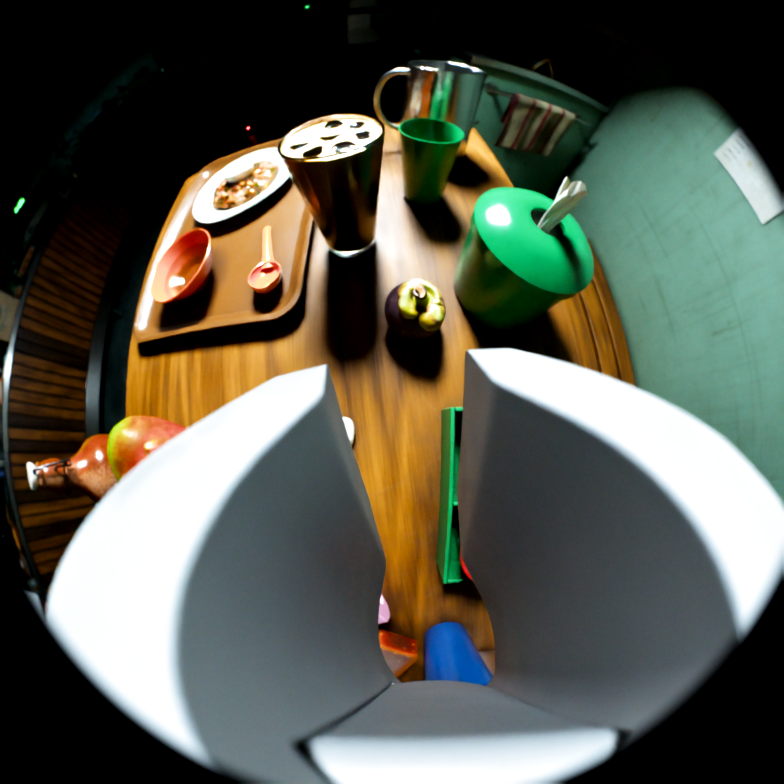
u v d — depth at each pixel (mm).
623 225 480
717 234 171
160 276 223
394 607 216
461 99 182
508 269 161
